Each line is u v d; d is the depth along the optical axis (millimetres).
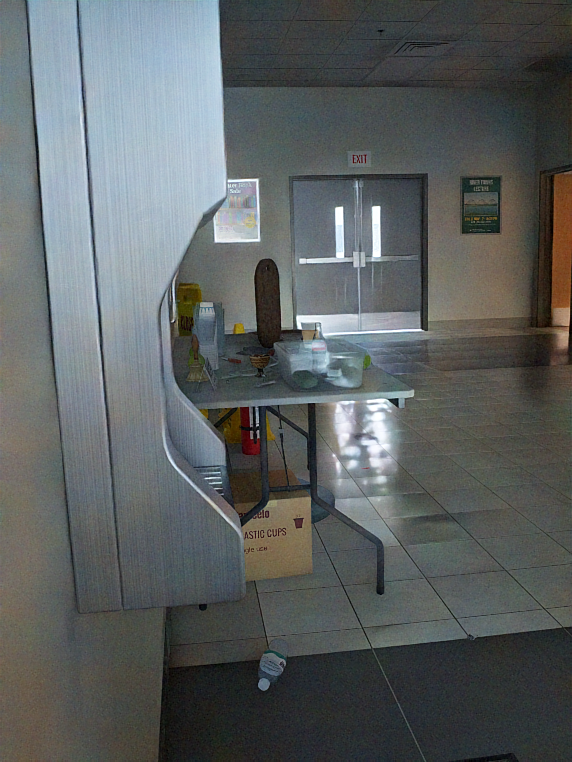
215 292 9884
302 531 2656
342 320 10279
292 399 2189
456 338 9416
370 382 2391
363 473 3886
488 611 2365
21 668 496
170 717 1871
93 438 694
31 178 622
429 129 9841
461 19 6776
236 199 9685
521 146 10037
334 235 10052
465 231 10146
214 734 1798
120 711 1011
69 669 666
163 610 2145
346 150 9756
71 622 692
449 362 7490
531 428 4704
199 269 9802
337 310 10246
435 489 3588
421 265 10250
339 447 4413
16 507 513
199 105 652
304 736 1779
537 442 4367
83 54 632
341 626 2308
